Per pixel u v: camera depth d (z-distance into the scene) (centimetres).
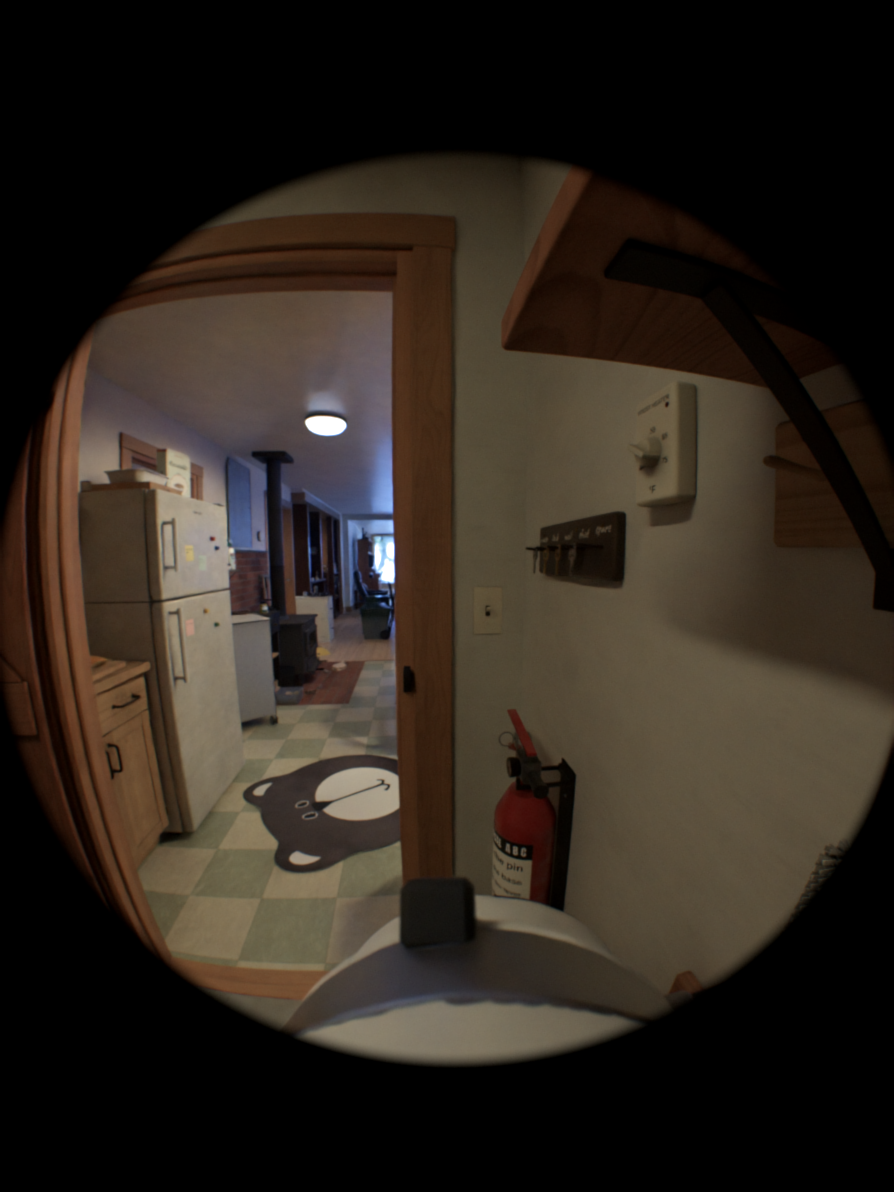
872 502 18.9
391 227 79.2
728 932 30.2
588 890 60.0
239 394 245.4
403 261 82.5
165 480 186.7
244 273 81.4
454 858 102.0
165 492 162.7
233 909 137.7
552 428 74.7
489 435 89.7
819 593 24.6
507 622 95.7
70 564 87.5
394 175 78.8
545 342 23.3
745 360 23.2
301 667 404.1
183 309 146.7
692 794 37.6
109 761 131.1
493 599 94.2
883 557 18.3
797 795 25.6
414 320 83.1
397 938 6.3
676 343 22.2
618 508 52.0
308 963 117.9
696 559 37.5
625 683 51.0
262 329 171.6
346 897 149.0
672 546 41.1
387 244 80.1
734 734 32.5
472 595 93.8
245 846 175.0
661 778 42.9
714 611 35.2
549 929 6.3
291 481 550.6
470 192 81.6
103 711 134.9
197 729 187.5
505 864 66.3
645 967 42.3
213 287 83.4
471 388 88.0
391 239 79.7
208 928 126.6
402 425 87.3
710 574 35.6
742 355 22.6
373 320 170.6
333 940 128.4
